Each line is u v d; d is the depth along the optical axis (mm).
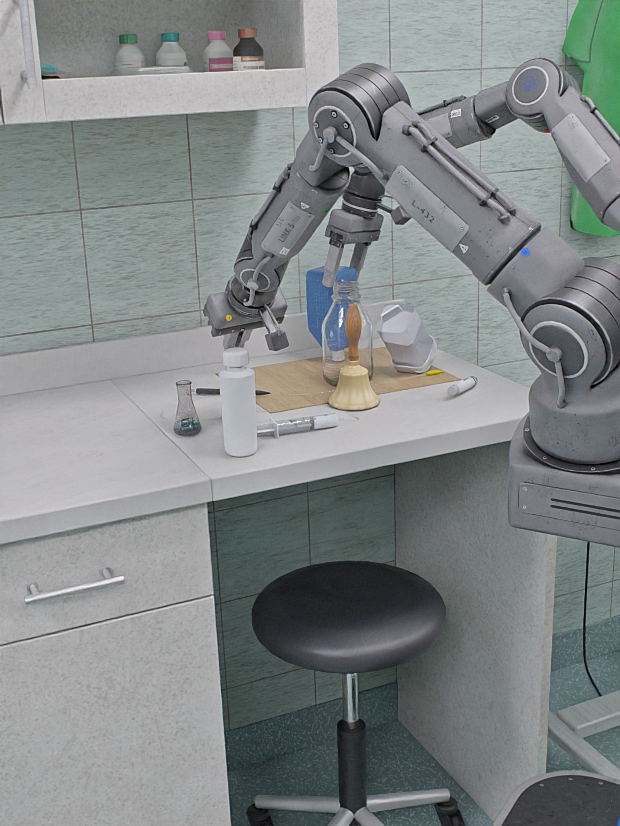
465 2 1983
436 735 2236
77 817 1505
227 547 2097
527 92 1573
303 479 1481
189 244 1892
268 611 1773
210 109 1515
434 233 1150
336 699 2314
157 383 1853
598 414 1129
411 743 2317
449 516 2031
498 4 2013
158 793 1551
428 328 2150
